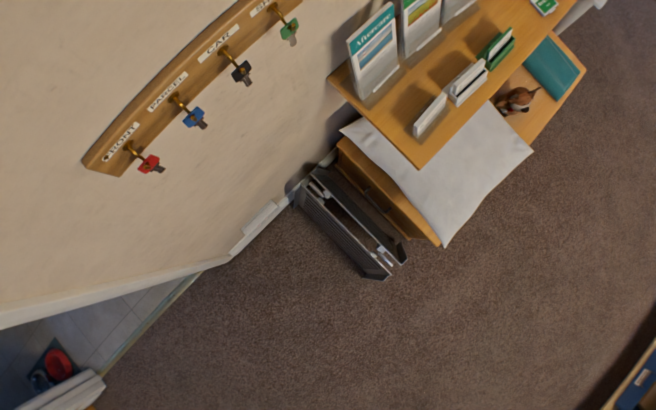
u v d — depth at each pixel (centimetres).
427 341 182.2
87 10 23.6
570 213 186.1
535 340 181.8
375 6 71.7
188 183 71.2
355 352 181.9
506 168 111.6
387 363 181.5
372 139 108.6
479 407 179.5
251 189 115.0
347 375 181.1
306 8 52.4
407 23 73.2
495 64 85.2
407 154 84.1
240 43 44.0
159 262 95.8
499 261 184.6
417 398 180.2
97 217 50.9
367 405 180.0
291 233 185.6
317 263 184.7
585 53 192.3
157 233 78.1
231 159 80.3
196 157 65.0
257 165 99.7
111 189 48.8
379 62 77.1
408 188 108.7
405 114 84.6
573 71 136.7
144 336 182.0
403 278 184.2
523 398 179.6
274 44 54.5
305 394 180.4
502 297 183.5
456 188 107.0
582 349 181.1
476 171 108.3
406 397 180.2
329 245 185.2
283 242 185.3
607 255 184.6
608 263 184.3
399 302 183.5
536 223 185.8
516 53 85.7
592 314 182.4
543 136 188.7
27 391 178.5
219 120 60.8
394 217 168.9
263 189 128.2
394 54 79.5
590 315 182.4
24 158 29.0
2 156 25.8
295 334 182.5
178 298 183.5
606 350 180.8
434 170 106.5
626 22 194.5
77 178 39.8
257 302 183.5
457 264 184.6
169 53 37.4
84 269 59.3
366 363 181.5
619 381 179.1
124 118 37.9
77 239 50.0
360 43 66.6
